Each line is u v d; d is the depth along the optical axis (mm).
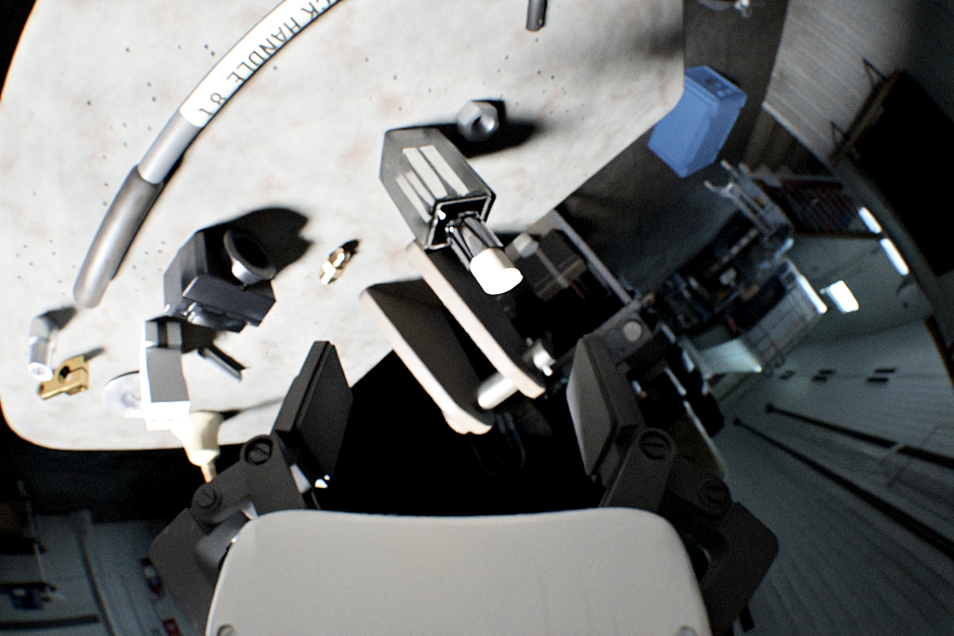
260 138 186
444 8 176
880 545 2054
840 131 1644
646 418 2370
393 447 3324
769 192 3231
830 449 5155
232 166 188
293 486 73
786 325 5810
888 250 5092
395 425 4038
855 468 3896
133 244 174
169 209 178
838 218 2889
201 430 367
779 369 13288
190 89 132
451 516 3087
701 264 6378
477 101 255
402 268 393
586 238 2723
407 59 198
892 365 4901
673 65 319
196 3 96
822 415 6644
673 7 240
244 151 186
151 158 132
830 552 2898
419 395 3725
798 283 5756
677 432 2318
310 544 56
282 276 297
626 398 92
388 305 393
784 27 1452
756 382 14750
